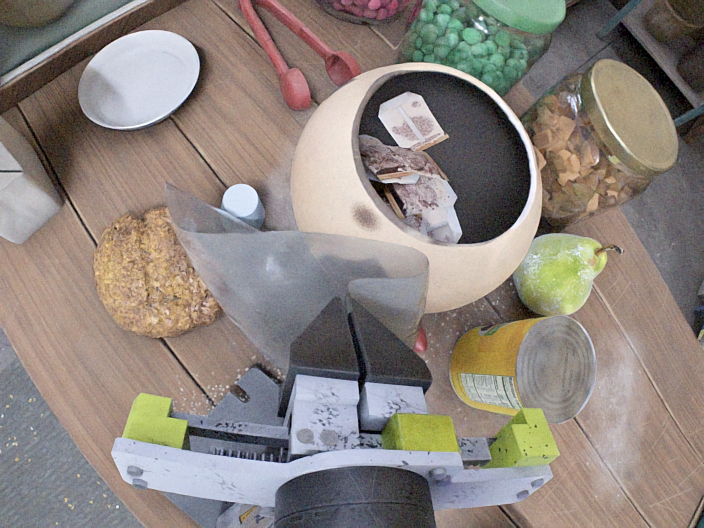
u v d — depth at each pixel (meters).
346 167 0.215
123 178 0.315
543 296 0.315
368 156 0.298
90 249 0.299
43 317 0.279
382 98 0.307
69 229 0.298
